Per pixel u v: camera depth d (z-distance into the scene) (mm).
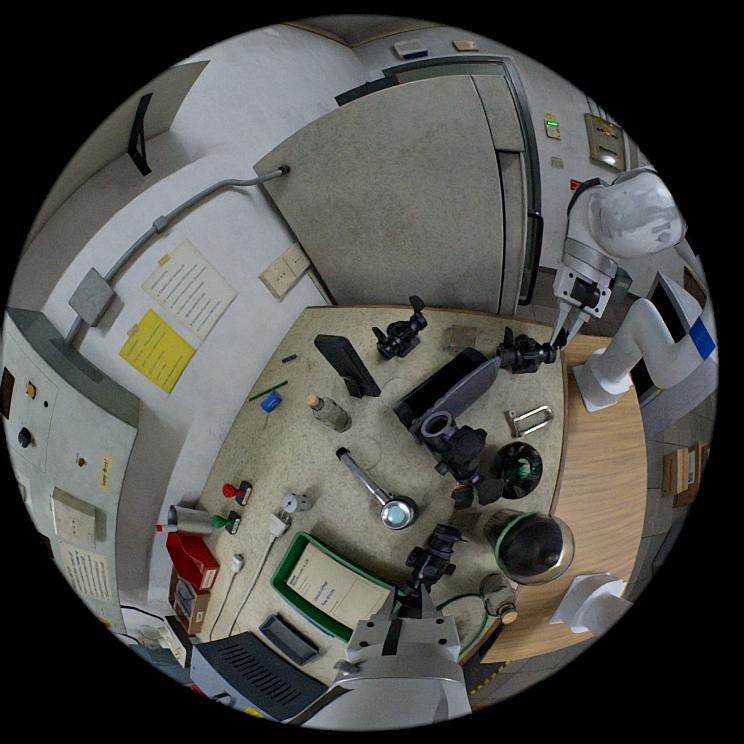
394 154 220
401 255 430
